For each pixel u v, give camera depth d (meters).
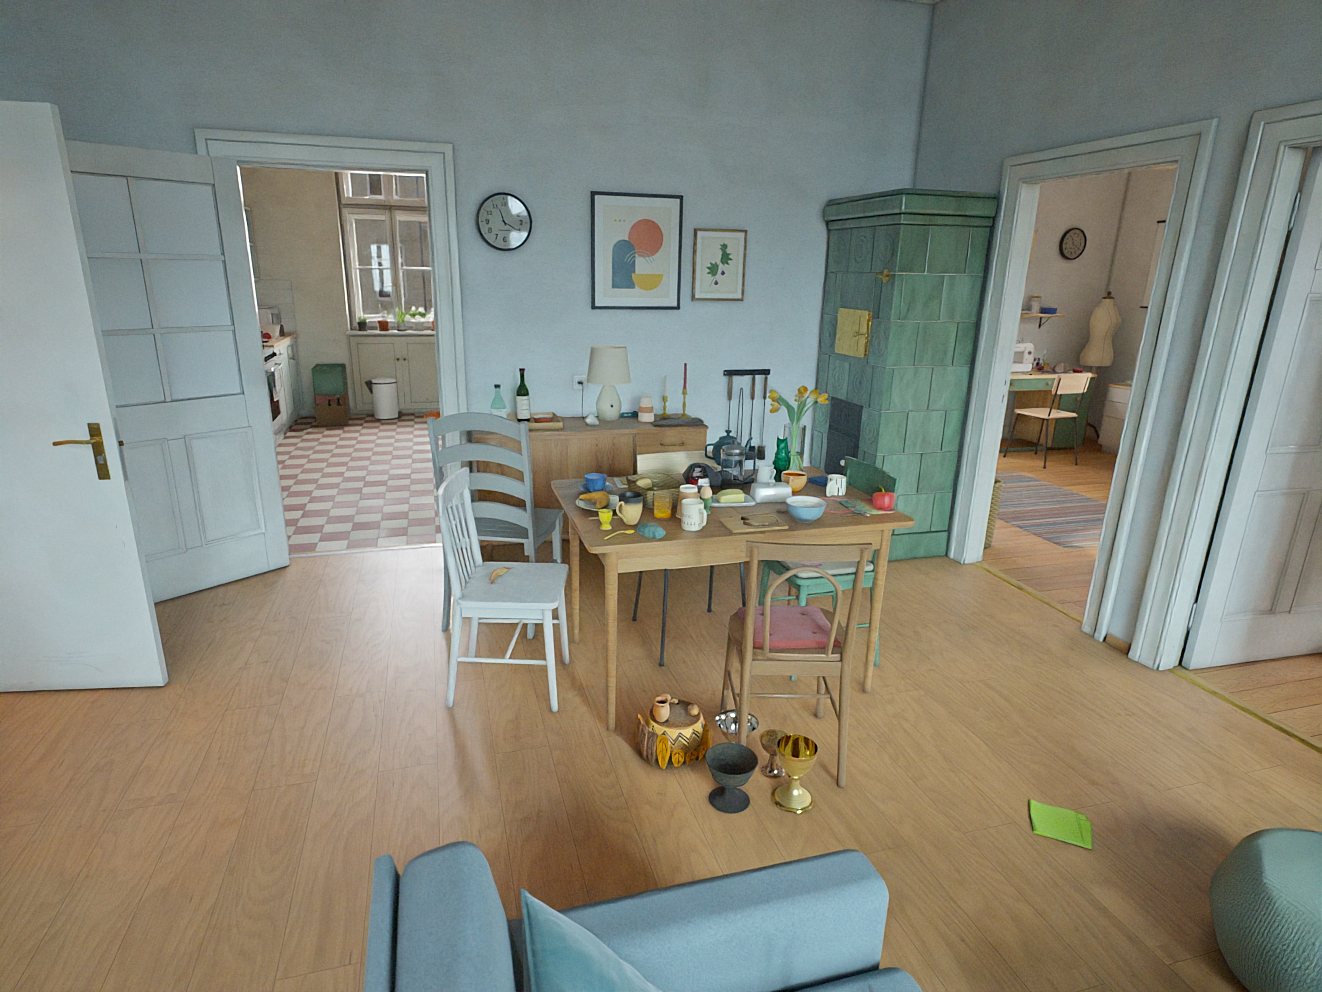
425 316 8.410
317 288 8.068
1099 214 7.464
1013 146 3.902
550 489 4.200
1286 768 2.649
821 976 1.363
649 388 4.625
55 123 2.422
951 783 2.537
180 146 3.628
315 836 2.247
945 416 4.325
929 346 4.159
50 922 1.939
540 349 4.376
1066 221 7.384
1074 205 7.357
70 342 2.607
